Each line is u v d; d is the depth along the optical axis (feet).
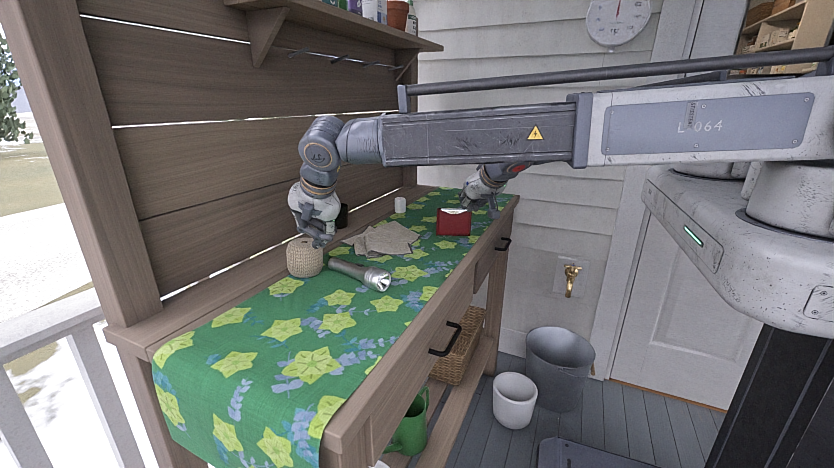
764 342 2.347
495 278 5.020
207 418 1.647
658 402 5.133
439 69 5.100
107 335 1.973
